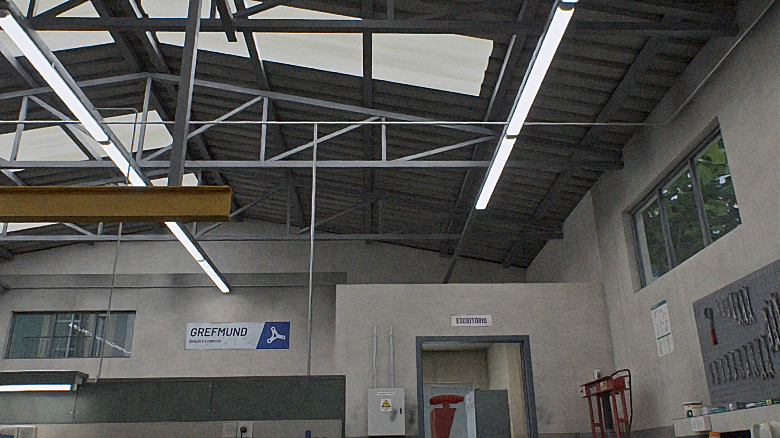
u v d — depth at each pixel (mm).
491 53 5178
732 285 4180
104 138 5014
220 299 9478
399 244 9971
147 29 4004
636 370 5730
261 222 9937
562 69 5268
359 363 6143
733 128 4197
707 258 4524
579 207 7259
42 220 2743
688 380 4799
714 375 4401
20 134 5906
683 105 4770
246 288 9552
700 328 4585
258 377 4136
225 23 3871
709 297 4462
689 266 4778
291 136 7207
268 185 8599
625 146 5957
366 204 7942
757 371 3897
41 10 5315
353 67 5702
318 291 9577
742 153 4097
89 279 9513
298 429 3936
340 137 7008
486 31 4083
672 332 5049
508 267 9823
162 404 4054
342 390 4126
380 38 5301
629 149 5866
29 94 6029
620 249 6084
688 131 4786
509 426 7763
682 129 4877
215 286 9528
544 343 6279
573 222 7473
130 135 7359
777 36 3743
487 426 7753
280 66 5904
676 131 4972
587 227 6996
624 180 5983
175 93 6519
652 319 5404
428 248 9850
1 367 9014
